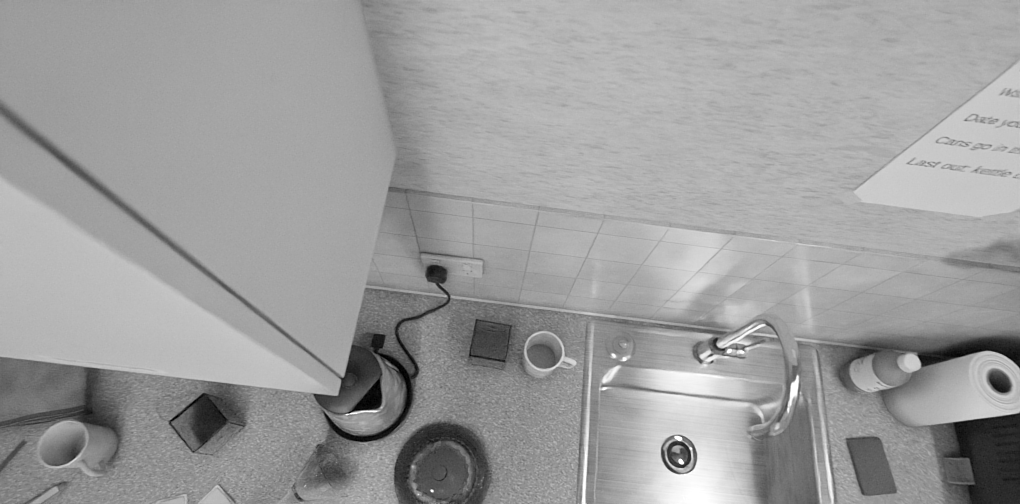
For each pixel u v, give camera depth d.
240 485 1.022
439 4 0.481
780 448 1.236
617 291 1.068
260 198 0.339
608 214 0.801
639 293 1.066
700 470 1.256
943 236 0.759
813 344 1.221
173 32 0.238
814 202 0.713
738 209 0.749
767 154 0.629
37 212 0.189
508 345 1.168
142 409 1.063
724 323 1.180
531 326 1.189
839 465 1.118
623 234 0.838
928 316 1.019
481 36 0.510
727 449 1.280
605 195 0.752
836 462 1.120
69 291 0.286
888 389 1.170
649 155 0.655
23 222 0.200
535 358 1.154
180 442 1.044
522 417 1.110
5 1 0.161
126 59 0.212
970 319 1.011
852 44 0.474
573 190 0.749
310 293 0.448
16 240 0.219
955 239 0.763
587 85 0.555
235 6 0.284
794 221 0.763
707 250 0.859
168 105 0.240
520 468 1.071
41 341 0.445
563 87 0.562
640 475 1.242
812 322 1.116
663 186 0.715
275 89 0.341
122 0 0.206
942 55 0.474
